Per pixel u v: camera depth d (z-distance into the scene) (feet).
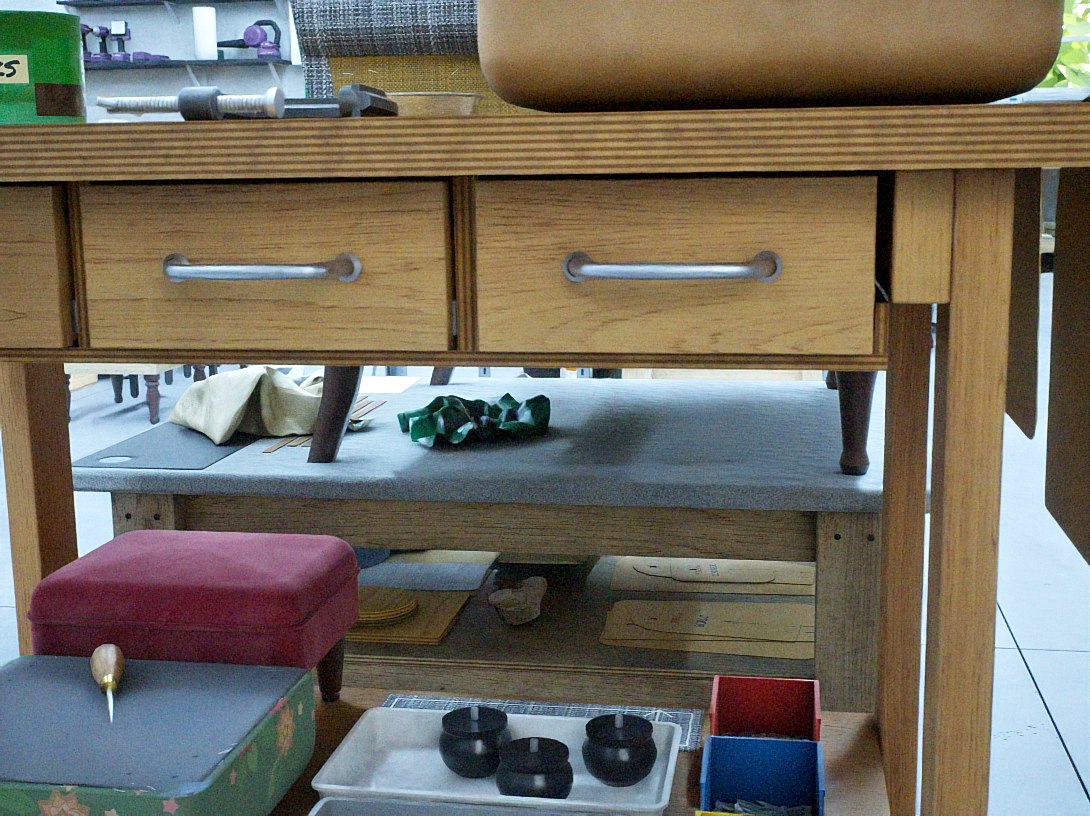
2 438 5.268
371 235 3.228
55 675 4.603
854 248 3.051
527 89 3.250
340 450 6.216
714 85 3.179
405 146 2.986
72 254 3.431
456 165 2.974
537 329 3.200
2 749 4.029
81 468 5.923
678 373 14.058
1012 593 8.838
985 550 3.122
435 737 4.922
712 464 5.815
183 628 4.695
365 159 3.005
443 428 6.349
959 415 3.081
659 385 7.878
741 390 7.665
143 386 17.757
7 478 5.293
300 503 6.088
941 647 3.177
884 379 17.420
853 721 5.114
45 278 3.382
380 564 7.510
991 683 3.172
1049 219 34.703
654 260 3.129
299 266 3.132
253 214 3.267
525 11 3.186
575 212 3.140
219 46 25.567
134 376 16.805
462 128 2.959
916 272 3.044
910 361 4.658
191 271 3.166
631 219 3.122
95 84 26.579
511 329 3.210
